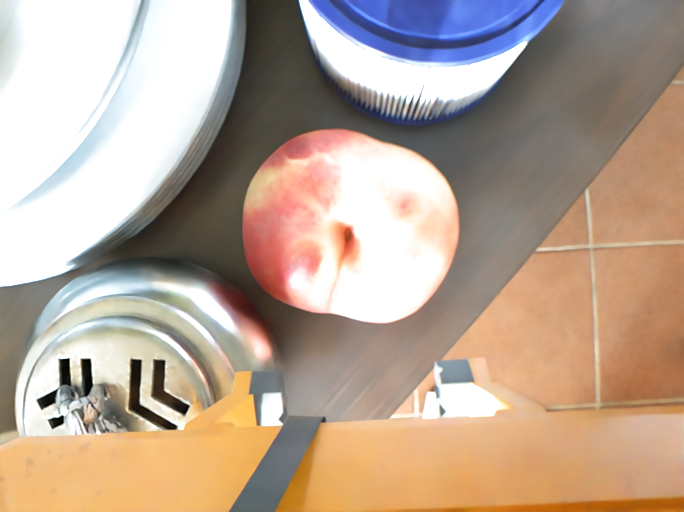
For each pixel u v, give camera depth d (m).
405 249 0.330
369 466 0.186
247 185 0.417
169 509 0.189
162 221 0.434
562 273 1.210
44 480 0.209
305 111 0.401
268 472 0.179
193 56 0.358
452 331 0.399
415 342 0.406
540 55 0.359
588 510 0.160
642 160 1.134
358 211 0.335
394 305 0.347
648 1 0.335
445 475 0.177
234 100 0.410
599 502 0.158
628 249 1.168
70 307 0.383
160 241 0.437
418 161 0.335
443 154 0.384
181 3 0.357
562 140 0.364
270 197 0.346
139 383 0.419
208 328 0.363
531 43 0.359
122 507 0.193
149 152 0.373
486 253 0.387
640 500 0.155
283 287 0.357
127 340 0.337
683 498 0.152
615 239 1.172
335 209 0.335
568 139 0.363
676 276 1.150
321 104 0.397
